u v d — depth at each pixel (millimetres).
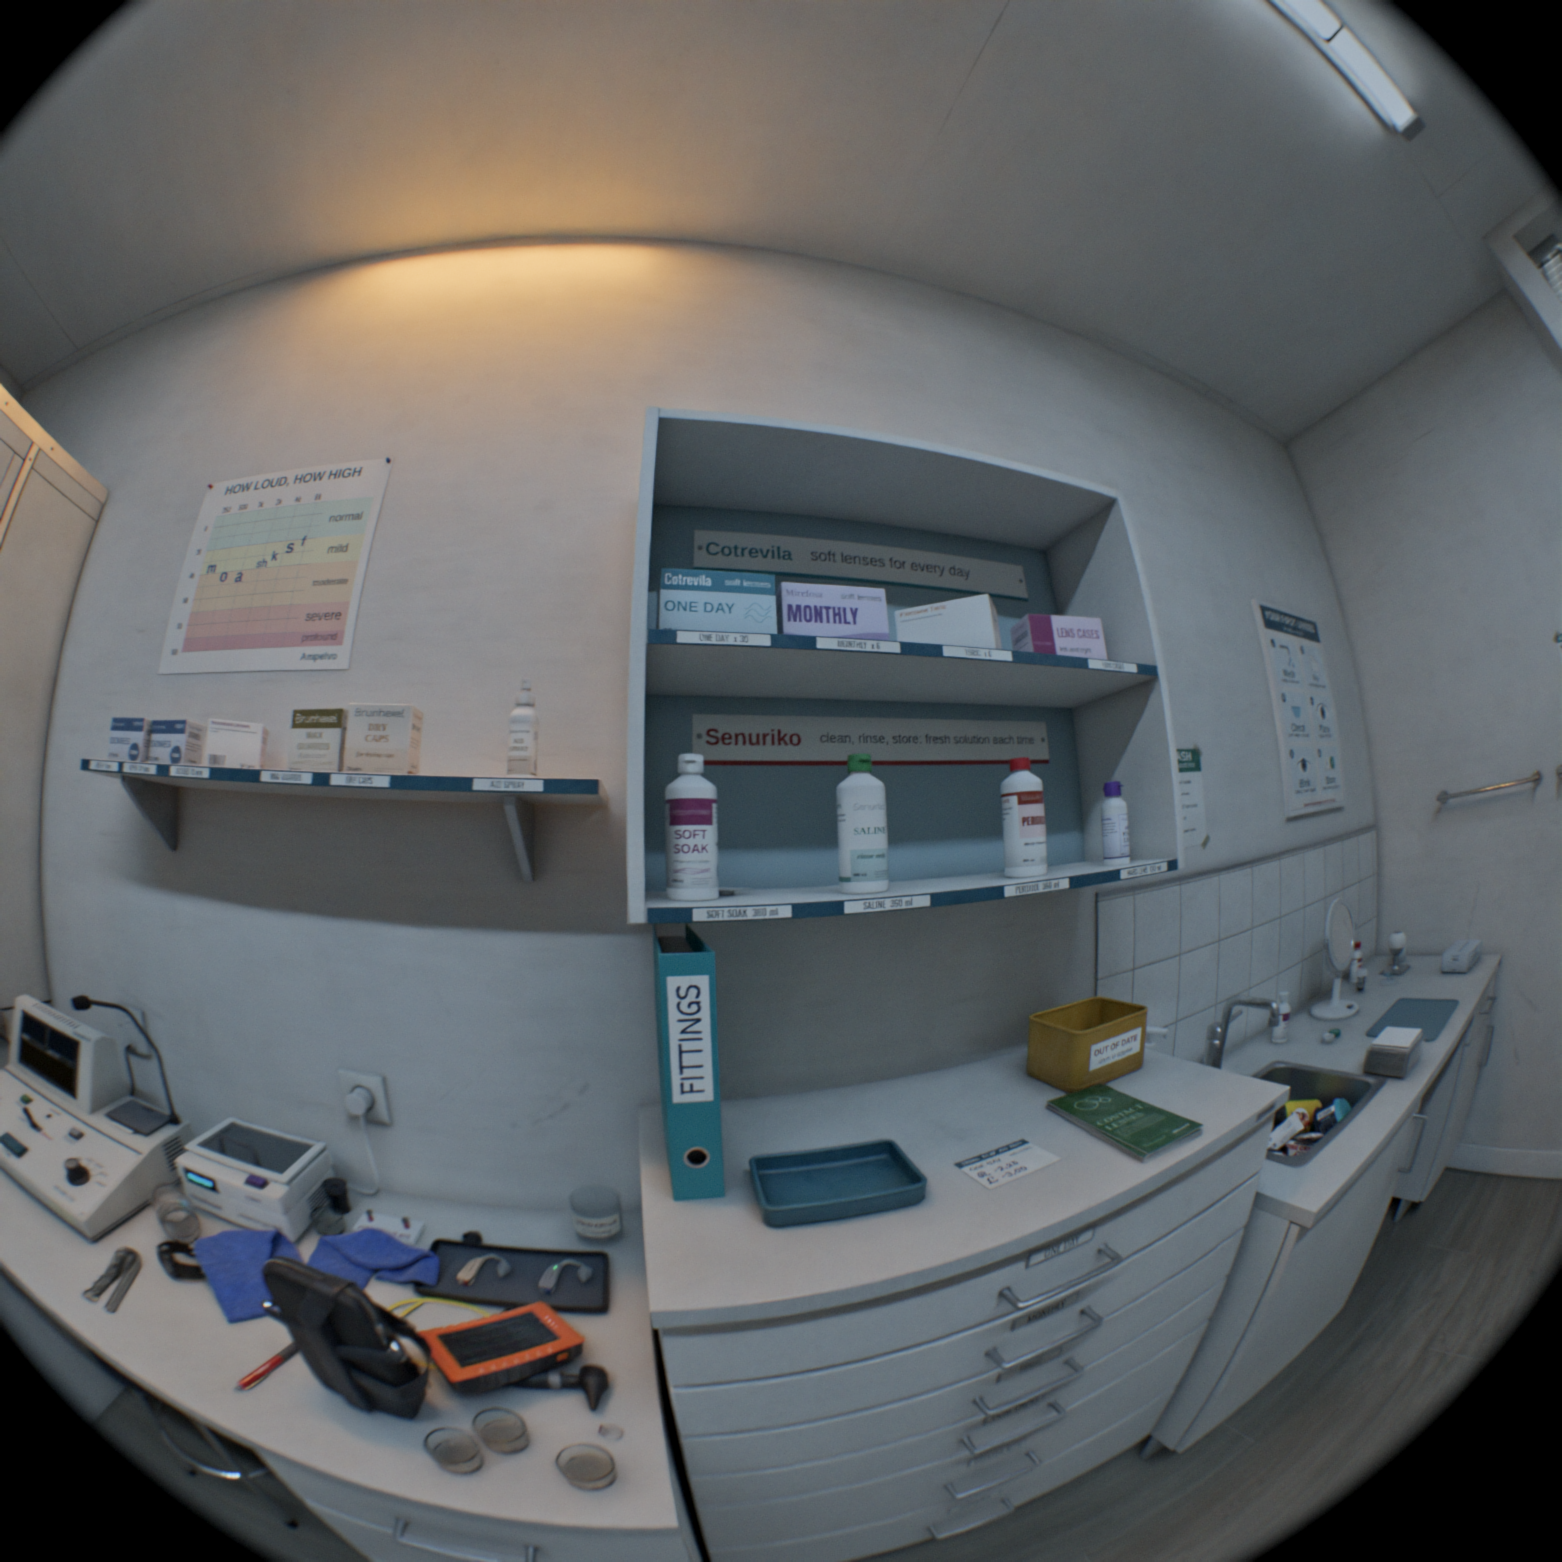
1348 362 1028
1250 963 1027
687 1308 324
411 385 904
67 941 549
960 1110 692
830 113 753
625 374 990
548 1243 601
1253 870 1071
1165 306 1130
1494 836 768
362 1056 689
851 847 711
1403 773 1169
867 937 880
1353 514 1300
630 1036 785
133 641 699
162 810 637
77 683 646
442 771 803
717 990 823
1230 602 1224
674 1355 319
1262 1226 424
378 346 906
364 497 847
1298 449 1488
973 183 897
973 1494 285
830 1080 825
